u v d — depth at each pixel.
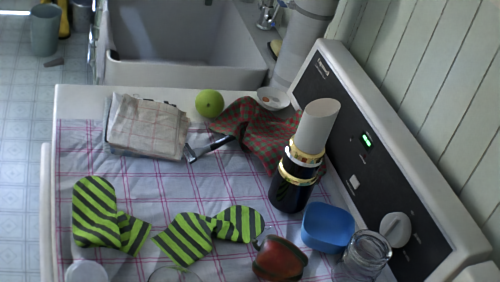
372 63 1.230
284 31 1.705
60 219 0.779
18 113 2.225
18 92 2.347
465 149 0.930
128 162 0.946
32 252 1.652
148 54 1.933
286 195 0.929
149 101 1.102
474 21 0.913
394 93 1.146
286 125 1.187
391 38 1.160
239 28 1.755
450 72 0.976
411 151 0.953
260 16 1.704
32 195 1.869
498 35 0.856
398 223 0.871
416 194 0.879
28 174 1.950
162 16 1.865
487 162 0.875
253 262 0.798
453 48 0.968
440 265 0.798
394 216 0.883
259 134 1.093
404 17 1.115
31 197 1.859
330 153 1.114
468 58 0.929
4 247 1.614
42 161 1.007
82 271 0.701
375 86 1.126
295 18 1.286
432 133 1.022
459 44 0.952
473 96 0.916
